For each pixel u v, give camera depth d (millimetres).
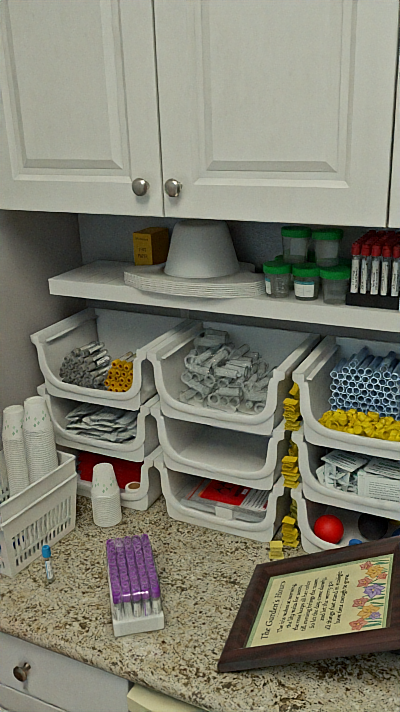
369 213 1032
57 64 1179
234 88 1058
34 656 1274
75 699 1263
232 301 1325
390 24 934
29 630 1224
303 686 1083
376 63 958
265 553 1401
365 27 949
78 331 1652
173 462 1471
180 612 1248
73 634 1206
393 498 1294
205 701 1075
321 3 964
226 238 1380
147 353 1398
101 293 1457
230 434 1620
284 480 1374
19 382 1542
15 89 1238
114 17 1113
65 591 1312
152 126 1139
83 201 1249
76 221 1656
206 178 1136
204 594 1291
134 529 1494
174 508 1508
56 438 1603
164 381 1410
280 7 989
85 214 1647
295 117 1033
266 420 1333
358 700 1055
